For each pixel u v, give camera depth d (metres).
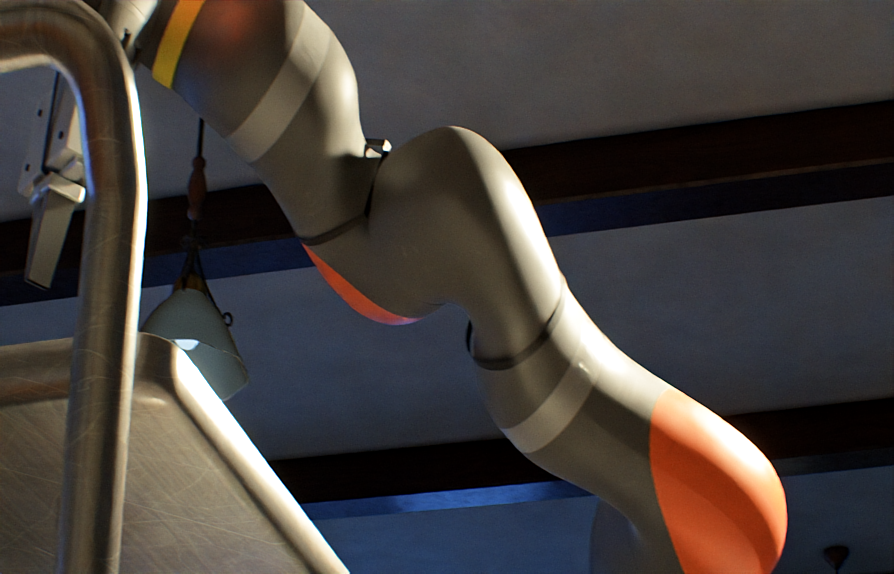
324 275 1.717
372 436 5.750
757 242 4.627
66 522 0.599
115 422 0.614
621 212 4.209
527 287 1.654
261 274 4.824
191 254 3.862
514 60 3.950
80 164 1.423
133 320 0.634
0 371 0.659
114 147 0.642
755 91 4.031
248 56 1.554
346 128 1.615
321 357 5.258
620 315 4.995
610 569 1.805
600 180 4.162
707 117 4.128
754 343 5.133
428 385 5.411
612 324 5.044
